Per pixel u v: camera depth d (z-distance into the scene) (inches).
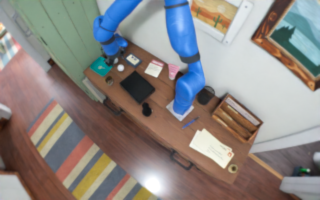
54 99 67.17
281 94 21.60
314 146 61.90
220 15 18.72
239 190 54.56
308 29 11.15
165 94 35.54
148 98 34.94
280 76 19.39
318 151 60.52
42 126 61.21
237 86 28.45
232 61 24.52
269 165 58.74
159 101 34.80
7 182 37.75
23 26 45.89
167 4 15.83
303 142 23.80
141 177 56.28
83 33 38.56
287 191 49.34
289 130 25.81
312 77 14.45
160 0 23.43
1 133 56.69
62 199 49.08
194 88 22.03
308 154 60.13
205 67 30.73
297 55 14.60
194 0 19.28
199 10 20.27
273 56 17.98
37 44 58.72
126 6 15.21
